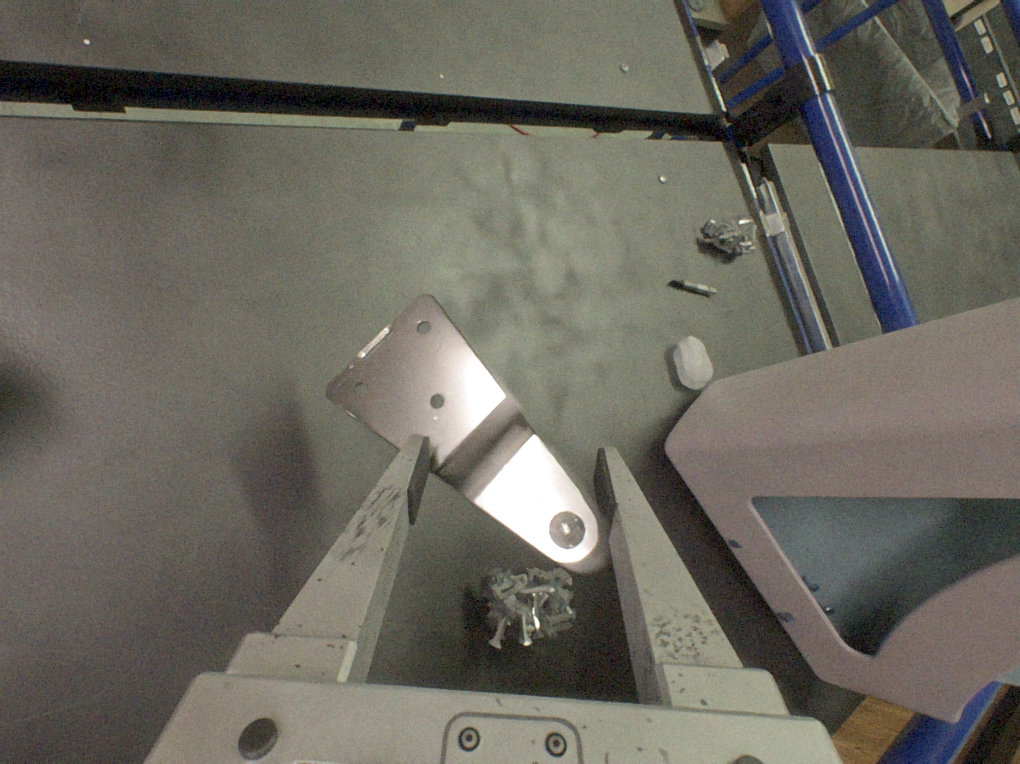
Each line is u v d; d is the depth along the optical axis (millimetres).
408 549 273
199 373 245
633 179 424
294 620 122
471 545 290
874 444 244
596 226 392
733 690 109
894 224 639
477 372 212
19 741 191
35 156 233
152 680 212
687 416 363
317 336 275
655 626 125
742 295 460
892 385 241
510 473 186
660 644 121
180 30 276
